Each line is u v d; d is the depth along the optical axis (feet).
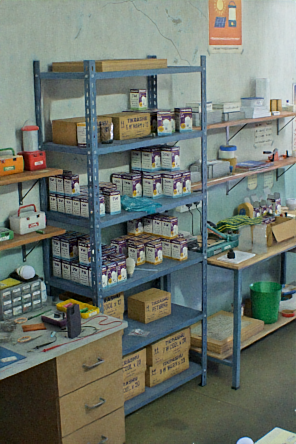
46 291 12.622
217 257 14.094
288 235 14.888
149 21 13.709
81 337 10.695
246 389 14.217
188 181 13.454
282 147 17.976
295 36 17.783
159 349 13.534
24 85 11.698
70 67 11.625
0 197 11.661
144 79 13.836
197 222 15.734
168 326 13.462
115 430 11.535
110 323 11.222
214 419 13.081
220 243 14.449
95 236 11.517
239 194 16.807
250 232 14.861
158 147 13.473
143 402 13.056
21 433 11.336
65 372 10.496
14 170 11.313
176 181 13.195
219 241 14.508
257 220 15.171
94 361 10.933
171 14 14.157
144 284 14.686
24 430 11.257
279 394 13.948
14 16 11.328
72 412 10.720
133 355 12.992
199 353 14.699
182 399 13.889
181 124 13.032
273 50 17.097
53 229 11.846
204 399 13.864
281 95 17.625
